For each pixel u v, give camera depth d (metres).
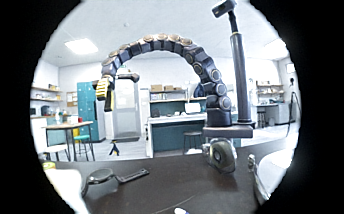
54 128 1.561
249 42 3.083
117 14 1.907
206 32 2.661
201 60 0.437
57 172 0.064
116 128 3.875
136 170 0.287
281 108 3.579
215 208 0.153
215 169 0.263
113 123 3.859
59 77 3.700
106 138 3.810
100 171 0.222
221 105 0.435
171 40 0.469
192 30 2.575
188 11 1.979
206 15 2.084
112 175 0.213
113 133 3.854
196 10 1.954
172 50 0.509
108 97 0.364
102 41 2.692
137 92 3.914
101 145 3.114
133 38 2.739
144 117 3.940
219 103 0.436
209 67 0.440
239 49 0.444
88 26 2.078
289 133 2.596
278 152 0.232
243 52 0.443
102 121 3.644
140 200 0.183
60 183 0.058
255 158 0.287
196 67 0.453
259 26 2.283
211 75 0.436
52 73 3.385
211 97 0.467
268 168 0.181
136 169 0.293
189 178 0.239
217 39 2.979
